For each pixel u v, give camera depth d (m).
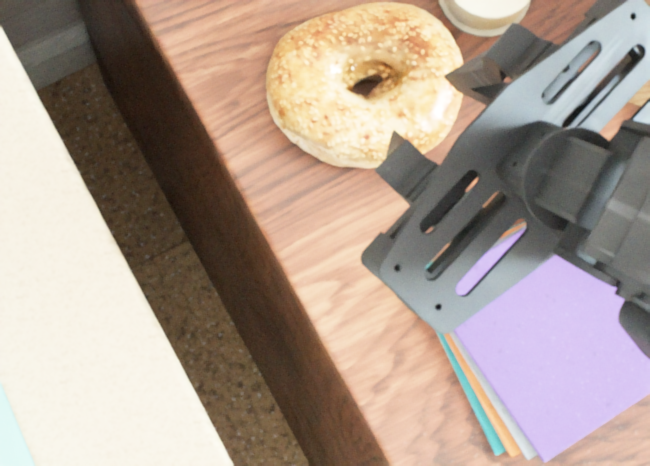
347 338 0.820
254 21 0.856
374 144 0.811
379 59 0.823
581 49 0.649
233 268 1.251
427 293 0.653
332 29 0.824
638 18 0.653
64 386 0.651
